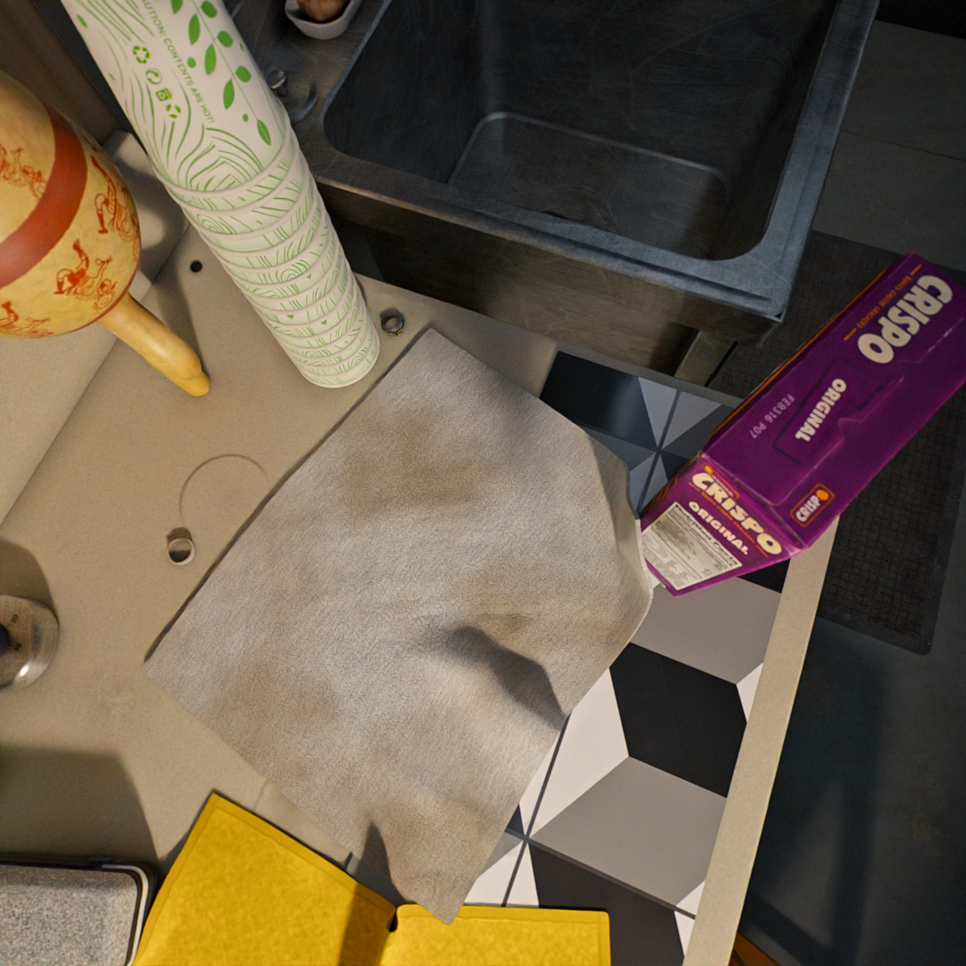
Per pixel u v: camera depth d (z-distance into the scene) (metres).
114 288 0.343
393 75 0.690
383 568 0.475
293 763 0.437
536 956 0.395
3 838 0.436
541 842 0.415
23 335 0.335
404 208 0.559
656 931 0.397
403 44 0.688
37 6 0.415
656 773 0.424
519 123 0.962
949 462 1.366
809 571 0.461
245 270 0.371
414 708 0.442
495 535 0.476
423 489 0.493
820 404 0.272
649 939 0.396
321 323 0.440
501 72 0.906
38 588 0.489
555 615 0.455
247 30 0.577
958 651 1.256
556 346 0.528
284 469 0.508
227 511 0.500
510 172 0.935
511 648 0.450
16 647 0.450
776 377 0.283
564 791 0.424
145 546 0.495
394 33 0.664
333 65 0.611
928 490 1.350
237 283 0.405
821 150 0.548
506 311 0.738
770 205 0.543
